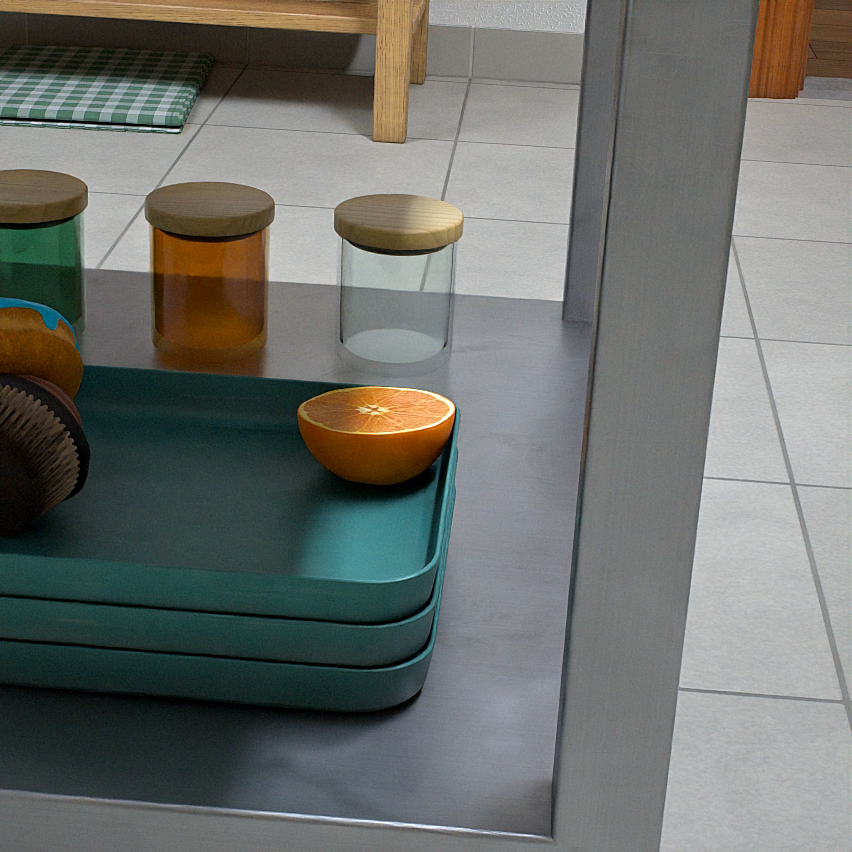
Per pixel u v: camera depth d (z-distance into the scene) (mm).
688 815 1079
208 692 750
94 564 728
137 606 738
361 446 823
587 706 661
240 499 834
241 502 832
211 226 1052
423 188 2221
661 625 646
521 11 2722
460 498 943
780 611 1308
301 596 728
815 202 2245
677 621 645
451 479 857
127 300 1184
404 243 1047
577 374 1105
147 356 1099
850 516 1453
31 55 2673
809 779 1119
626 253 594
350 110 2548
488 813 697
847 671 1237
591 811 678
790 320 1858
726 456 1547
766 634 1277
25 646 745
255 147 2353
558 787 676
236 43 2760
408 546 800
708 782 1111
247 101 2566
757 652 1254
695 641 1264
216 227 1053
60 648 744
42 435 771
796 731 1167
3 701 751
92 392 914
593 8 1109
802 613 1307
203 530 805
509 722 754
